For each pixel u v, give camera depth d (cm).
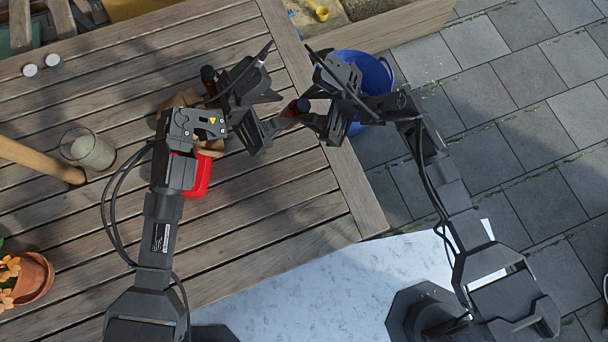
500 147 160.6
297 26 162.9
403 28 163.7
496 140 161.6
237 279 72.8
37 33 125.2
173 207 45.4
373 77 155.5
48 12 182.9
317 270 85.6
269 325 81.9
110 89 86.1
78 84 86.5
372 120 53.0
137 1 128.1
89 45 89.8
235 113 51.1
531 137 162.0
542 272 144.3
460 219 46.5
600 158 159.0
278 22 91.9
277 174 79.6
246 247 74.8
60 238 75.4
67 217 76.8
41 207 77.4
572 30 179.6
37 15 182.4
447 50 176.0
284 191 78.5
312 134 82.5
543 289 142.3
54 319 70.6
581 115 165.3
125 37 90.5
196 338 80.3
